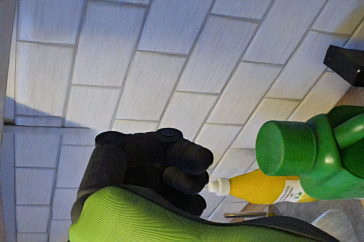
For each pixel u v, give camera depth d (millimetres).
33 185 813
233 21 562
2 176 781
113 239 147
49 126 674
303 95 724
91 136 716
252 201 750
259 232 132
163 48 581
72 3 495
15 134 677
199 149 202
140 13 526
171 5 523
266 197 739
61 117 665
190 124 736
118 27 538
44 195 851
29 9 489
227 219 1114
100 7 507
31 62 558
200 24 557
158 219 147
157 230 144
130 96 650
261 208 998
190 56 605
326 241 127
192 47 592
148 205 152
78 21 519
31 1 481
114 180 179
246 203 1051
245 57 623
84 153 755
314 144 431
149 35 558
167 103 682
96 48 560
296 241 128
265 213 850
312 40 617
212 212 1064
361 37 627
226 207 1049
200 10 538
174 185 216
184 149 203
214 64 624
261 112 744
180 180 213
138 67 603
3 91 327
